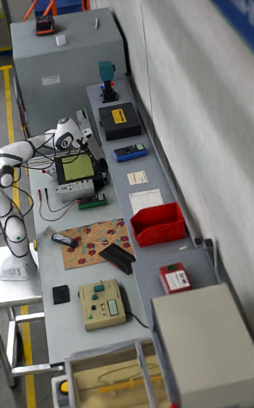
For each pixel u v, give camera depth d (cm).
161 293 246.0
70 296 336.0
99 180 407.7
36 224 386.9
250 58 173.4
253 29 162.6
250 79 176.9
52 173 428.2
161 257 262.0
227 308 215.6
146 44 342.1
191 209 305.0
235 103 196.1
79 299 333.6
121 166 342.5
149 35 327.1
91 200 393.9
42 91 421.8
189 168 289.9
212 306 217.0
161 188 323.2
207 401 195.6
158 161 342.5
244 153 196.9
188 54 247.0
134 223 298.8
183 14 242.3
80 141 362.6
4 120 681.1
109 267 350.3
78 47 409.8
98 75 422.7
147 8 317.6
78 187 399.8
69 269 352.4
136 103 431.6
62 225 383.5
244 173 201.3
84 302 324.2
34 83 417.7
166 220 301.3
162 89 319.9
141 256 284.9
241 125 194.2
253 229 203.6
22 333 442.0
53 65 413.1
